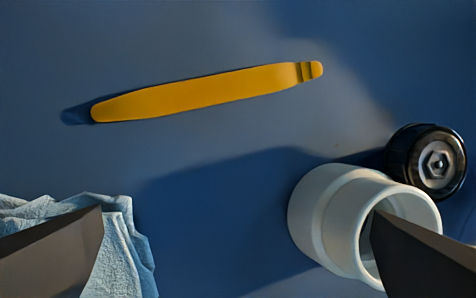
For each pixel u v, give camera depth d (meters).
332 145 0.255
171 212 0.229
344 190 0.214
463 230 0.289
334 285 0.262
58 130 0.210
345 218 0.200
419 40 0.268
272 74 0.237
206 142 0.232
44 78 0.206
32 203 0.180
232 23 0.232
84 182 0.215
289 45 0.243
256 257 0.246
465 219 0.289
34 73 0.205
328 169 0.239
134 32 0.217
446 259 0.084
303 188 0.239
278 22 0.240
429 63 0.272
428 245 0.091
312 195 0.227
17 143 0.205
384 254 0.112
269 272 0.249
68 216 0.108
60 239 0.098
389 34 0.262
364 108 0.260
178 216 0.230
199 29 0.227
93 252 0.117
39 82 0.206
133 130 0.220
